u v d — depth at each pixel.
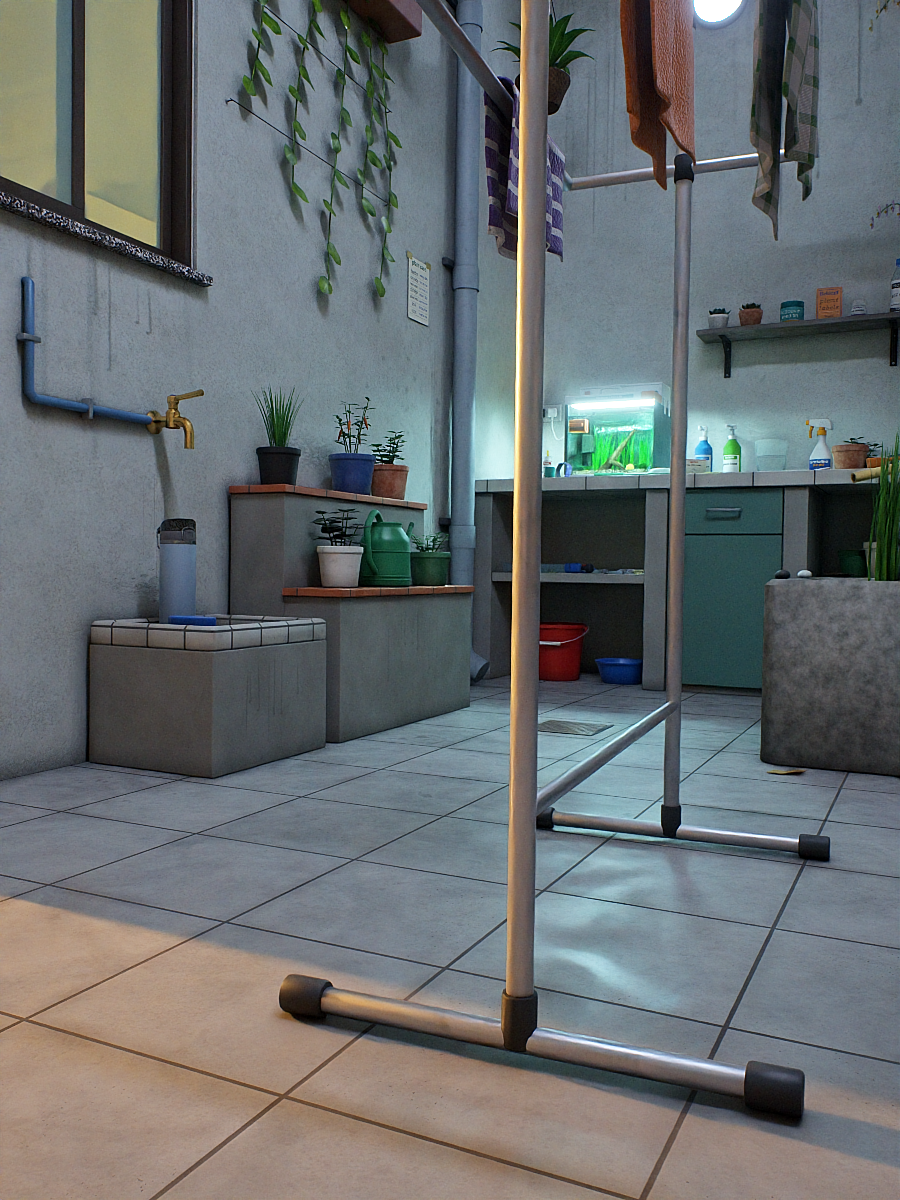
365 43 3.098
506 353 4.242
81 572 2.183
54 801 1.839
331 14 2.996
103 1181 0.712
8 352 1.999
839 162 3.782
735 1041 0.937
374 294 3.260
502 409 4.219
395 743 2.489
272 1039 0.928
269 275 2.757
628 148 4.136
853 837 1.664
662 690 3.635
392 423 3.387
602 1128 0.788
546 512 4.327
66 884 1.366
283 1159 0.741
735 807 1.864
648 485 3.622
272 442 2.788
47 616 2.103
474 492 3.738
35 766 2.085
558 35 3.542
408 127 3.435
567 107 4.248
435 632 2.930
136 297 2.309
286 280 2.828
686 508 3.589
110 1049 0.905
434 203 3.620
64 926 1.209
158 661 2.102
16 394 2.019
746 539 3.500
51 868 1.437
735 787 2.036
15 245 2.008
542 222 0.869
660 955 1.143
